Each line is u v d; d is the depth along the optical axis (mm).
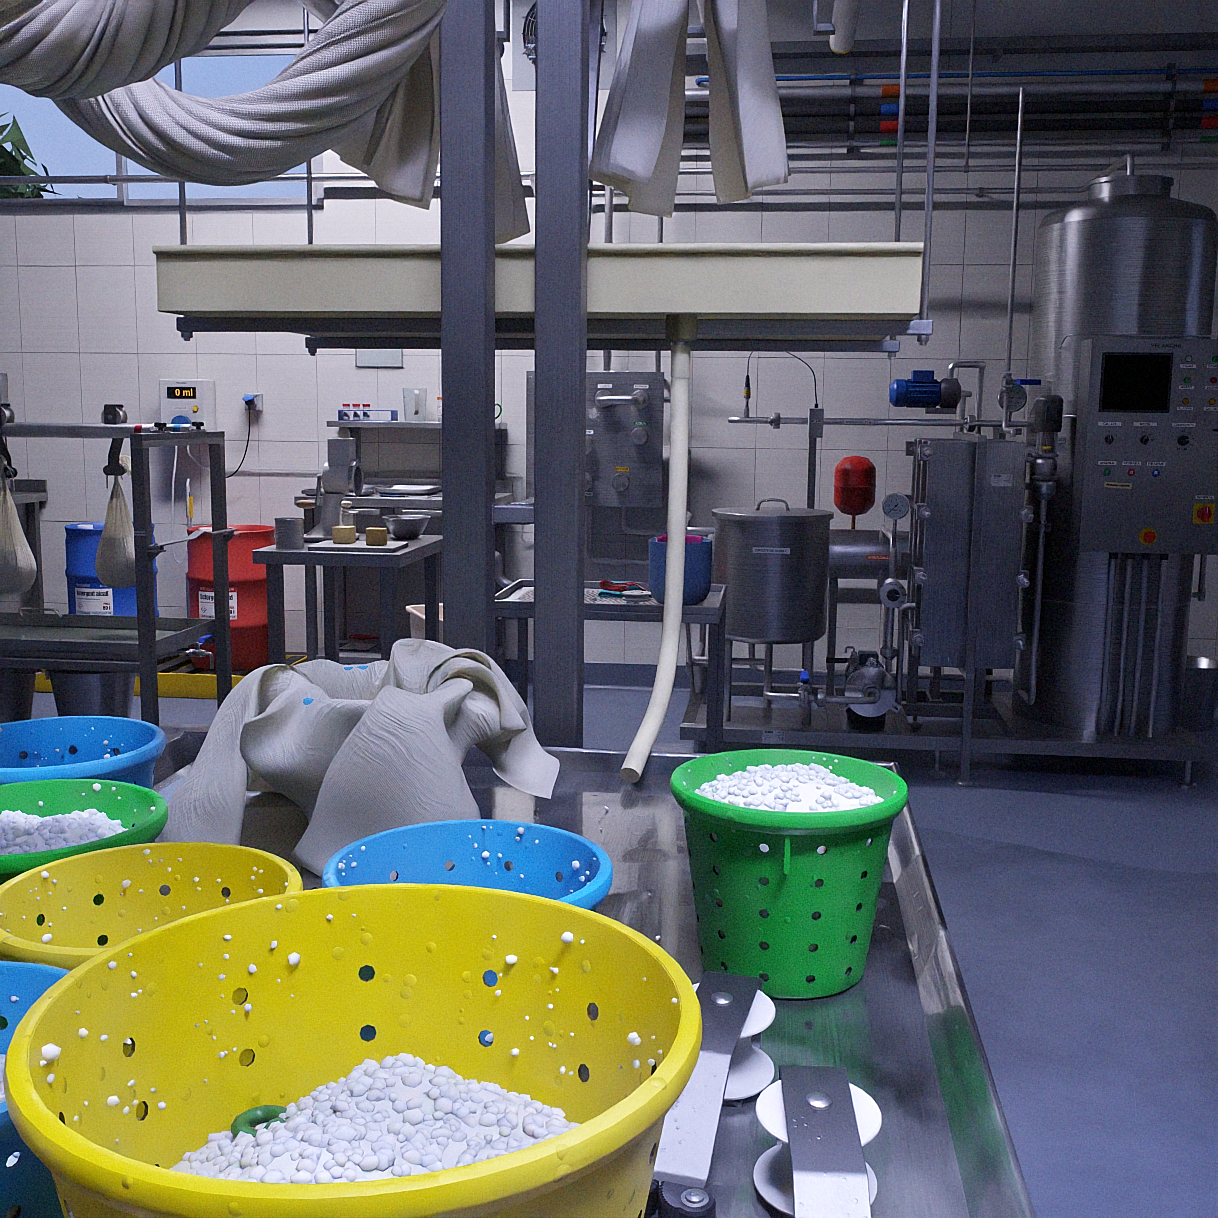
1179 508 4565
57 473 6461
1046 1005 2959
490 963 674
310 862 1303
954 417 5901
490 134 1655
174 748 1676
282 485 6329
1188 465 4541
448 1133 590
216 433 4524
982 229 5775
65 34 800
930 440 4841
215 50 6154
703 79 5771
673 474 1804
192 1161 612
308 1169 530
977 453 4535
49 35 802
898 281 1692
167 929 627
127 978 604
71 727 1257
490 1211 439
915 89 5655
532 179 5658
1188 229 4625
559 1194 464
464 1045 677
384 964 680
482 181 1637
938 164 5759
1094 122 5588
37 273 6330
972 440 4653
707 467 6067
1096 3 5591
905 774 4836
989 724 5630
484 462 1687
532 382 5926
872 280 1696
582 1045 643
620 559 6120
